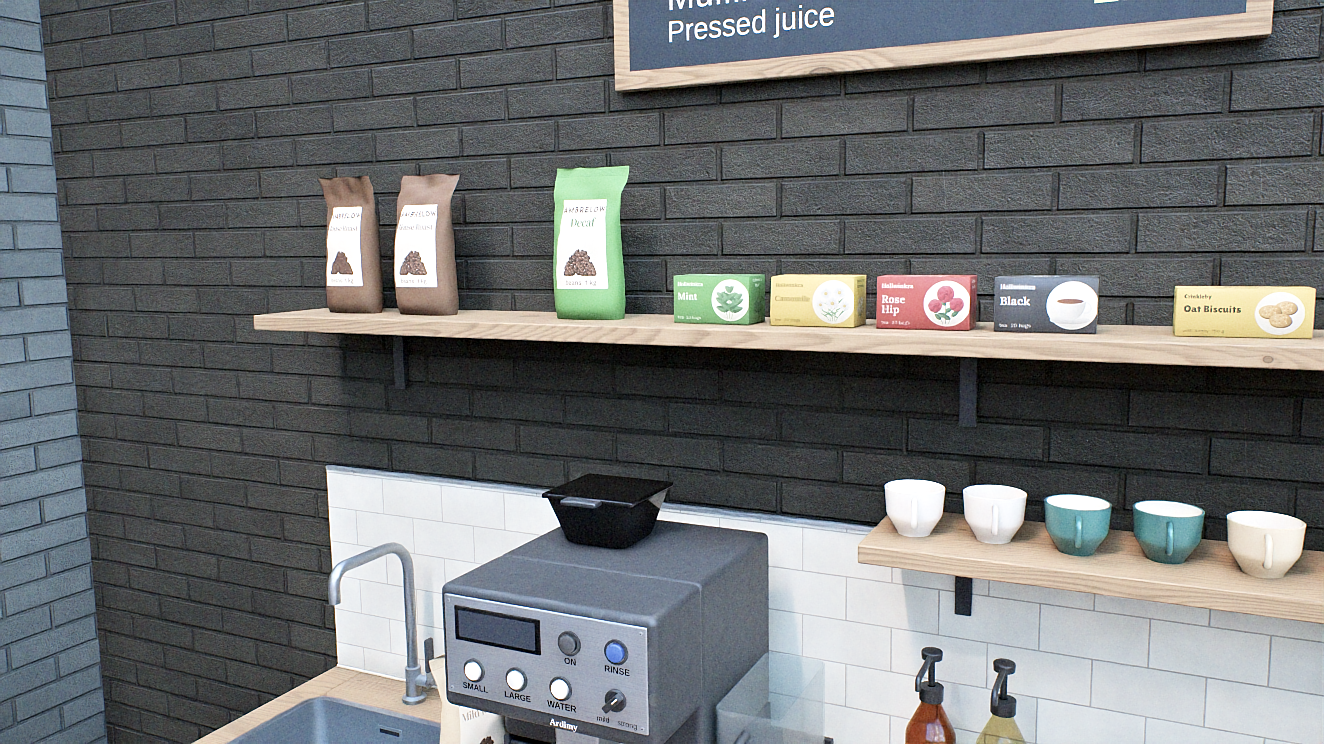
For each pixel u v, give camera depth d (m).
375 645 2.175
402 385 2.047
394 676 2.162
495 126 1.892
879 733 1.700
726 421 1.761
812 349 1.445
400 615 2.134
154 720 2.548
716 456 1.778
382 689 2.112
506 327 1.670
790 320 1.527
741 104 1.678
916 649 1.653
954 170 1.544
